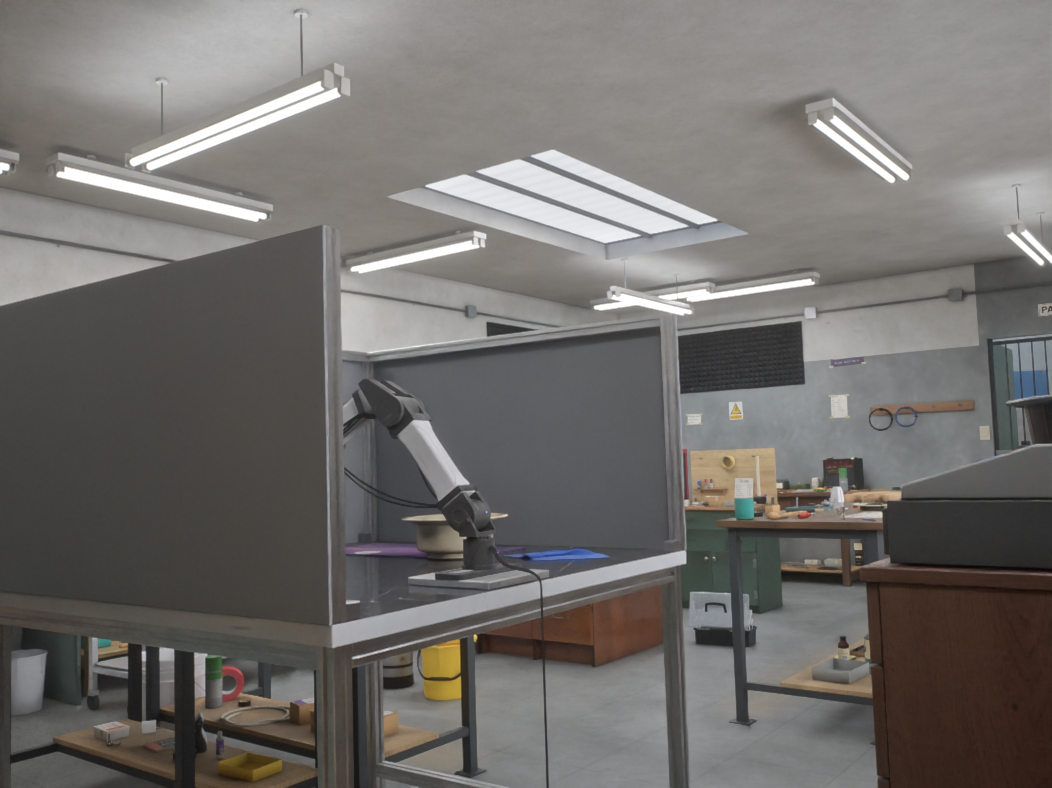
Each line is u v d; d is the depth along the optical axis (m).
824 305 8.722
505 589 1.712
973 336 7.932
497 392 2.689
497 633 5.480
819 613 6.599
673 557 2.272
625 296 7.223
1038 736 1.224
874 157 4.768
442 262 7.253
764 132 4.575
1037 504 1.252
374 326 7.196
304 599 1.393
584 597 1.964
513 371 2.659
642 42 3.549
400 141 4.540
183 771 2.537
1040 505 1.250
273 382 1.453
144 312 1.661
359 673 2.993
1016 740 1.239
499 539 2.664
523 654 5.446
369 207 5.667
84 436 1.759
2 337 1.956
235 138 4.429
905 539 1.353
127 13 3.203
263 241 1.480
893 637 1.339
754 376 9.093
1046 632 1.223
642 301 7.433
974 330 7.929
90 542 1.732
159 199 5.367
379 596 1.656
